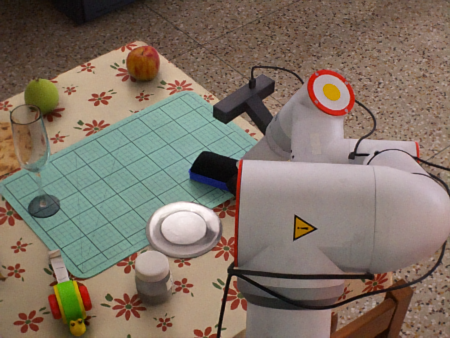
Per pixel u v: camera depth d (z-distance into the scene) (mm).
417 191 937
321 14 3403
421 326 2352
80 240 1557
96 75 1897
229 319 1436
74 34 3321
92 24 3367
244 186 932
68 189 1648
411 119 2958
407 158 1185
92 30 3338
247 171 945
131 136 1752
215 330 1421
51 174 1677
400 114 2977
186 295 1472
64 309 1387
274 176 939
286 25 3350
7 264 1521
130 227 1579
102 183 1659
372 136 2898
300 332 942
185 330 1421
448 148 2855
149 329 1423
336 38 3289
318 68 3158
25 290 1480
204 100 1830
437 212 942
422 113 2980
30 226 1582
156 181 1662
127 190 1645
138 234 1567
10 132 1764
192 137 1749
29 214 1603
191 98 1835
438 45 3260
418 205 929
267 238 926
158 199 1628
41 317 1439
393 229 917
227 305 1457
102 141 1742
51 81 1884
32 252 1540
